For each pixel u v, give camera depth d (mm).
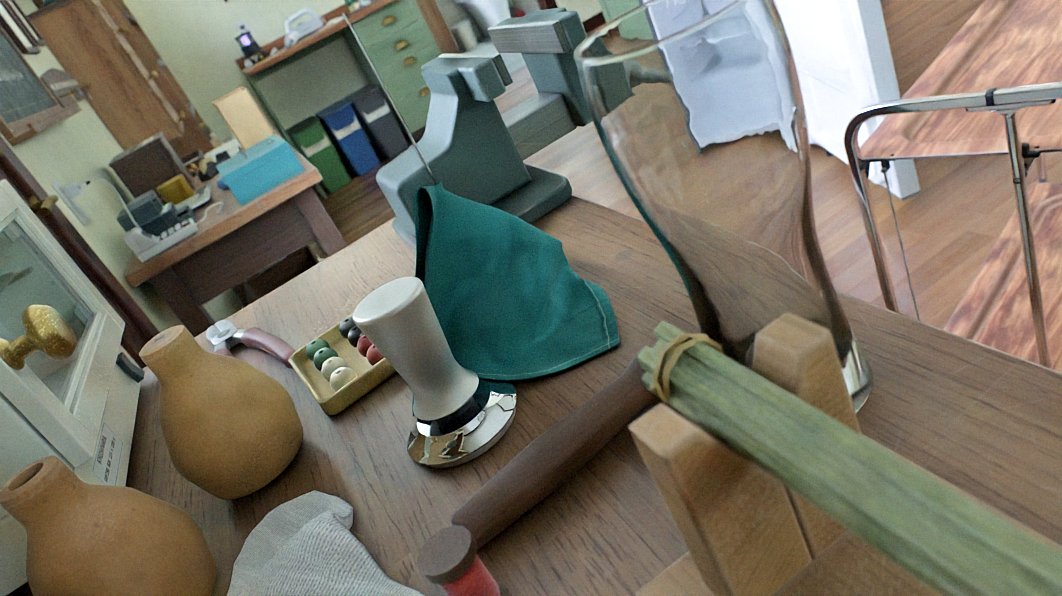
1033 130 923
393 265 651
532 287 429
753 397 200
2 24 2284
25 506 314
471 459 372
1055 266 1321
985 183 1960
